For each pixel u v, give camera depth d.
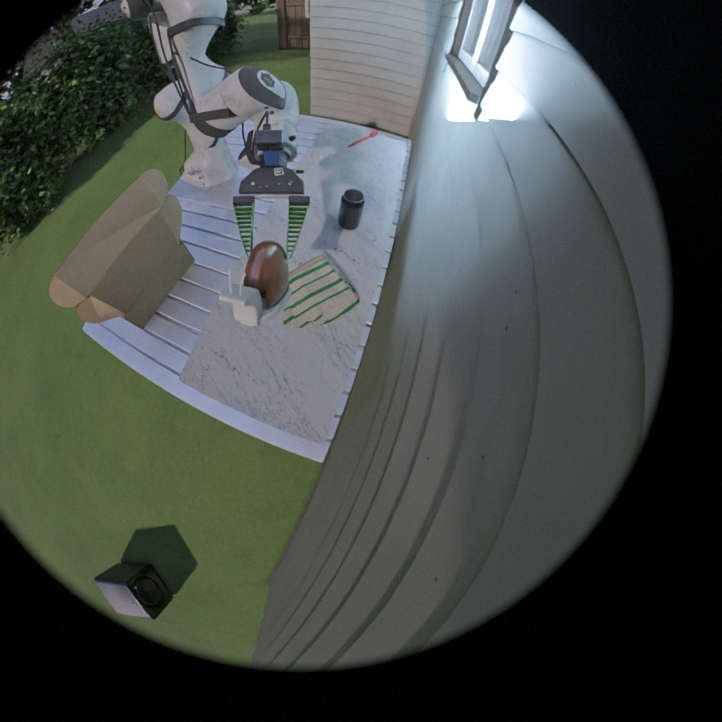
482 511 0.146
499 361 0.235
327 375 0.557
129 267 0.451
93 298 0.388
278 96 0.337
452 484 0.212
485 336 0.281
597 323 0.104
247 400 0.537
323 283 0.628
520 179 0.244
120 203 0.358
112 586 0.461
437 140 0.822
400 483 0.346
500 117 0.298
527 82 0.184
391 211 0.743
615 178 0.076
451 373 0.347
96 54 1.408
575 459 0.080
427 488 0.262
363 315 0.611
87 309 0.406
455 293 0.423
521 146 0.238
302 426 0.513
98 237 0.346
